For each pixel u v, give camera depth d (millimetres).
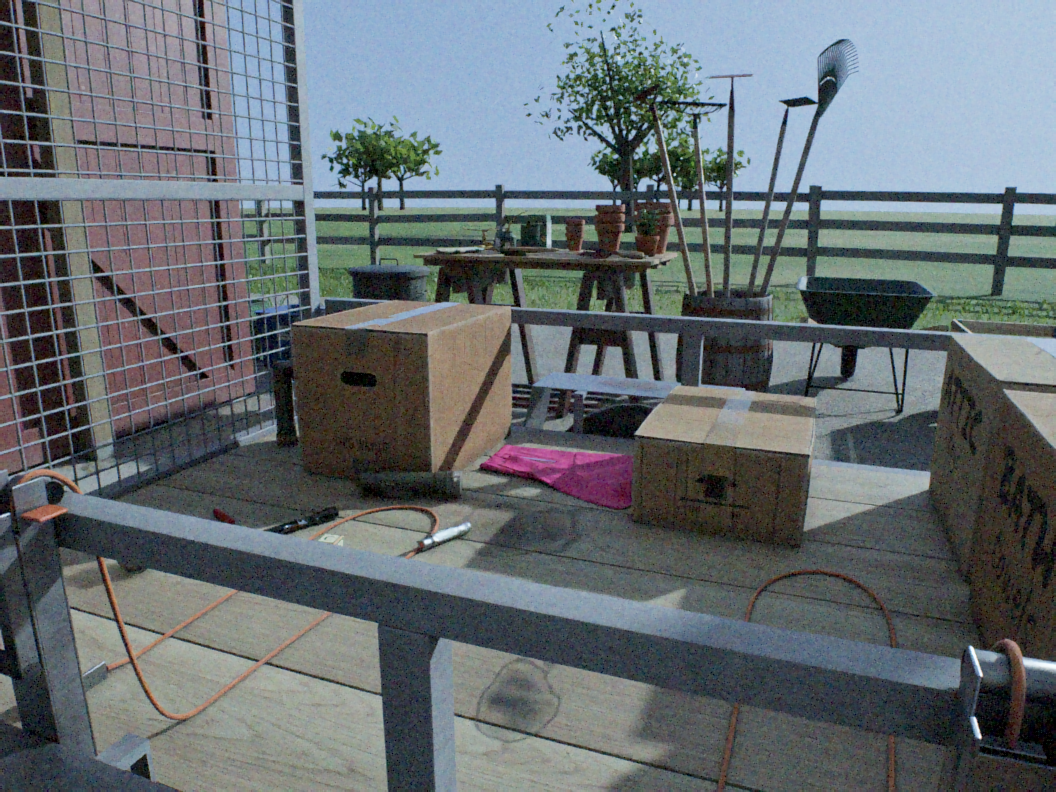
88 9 2837
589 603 460
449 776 538
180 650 915
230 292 3687
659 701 828
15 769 580
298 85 1780
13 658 587
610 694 840
